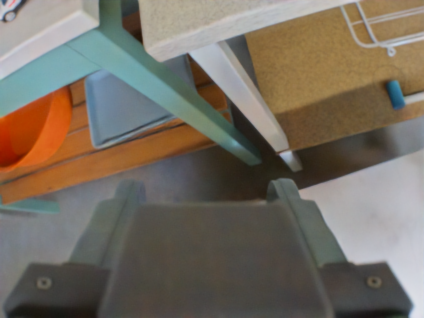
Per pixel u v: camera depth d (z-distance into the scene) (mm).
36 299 73
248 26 276
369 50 752
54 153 1019
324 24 801
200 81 888
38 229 1378
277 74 821
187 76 899
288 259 55
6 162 1001
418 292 332
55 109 913
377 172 375
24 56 321
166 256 56
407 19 727
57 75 429
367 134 1004
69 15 286
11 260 1412
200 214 68
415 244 345
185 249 58
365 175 380
